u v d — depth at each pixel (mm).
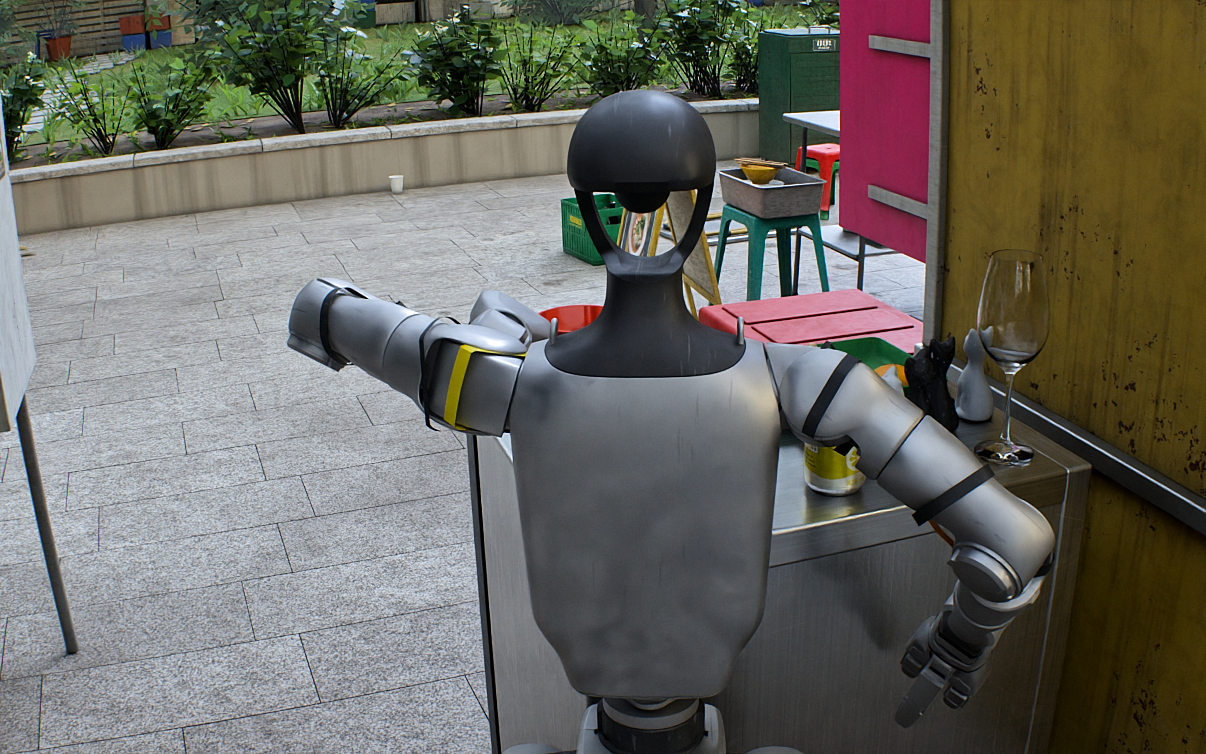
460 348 975
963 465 913
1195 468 1312
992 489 906
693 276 4657
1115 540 1466
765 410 929
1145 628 1418
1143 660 1425
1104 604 1497
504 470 1436
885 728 1339
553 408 933
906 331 2913
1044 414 1568
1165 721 1386
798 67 7503
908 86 1816
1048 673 1395
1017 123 1564
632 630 990
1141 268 1367
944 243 1781
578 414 930
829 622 1266
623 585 974
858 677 1302
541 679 1395
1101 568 1498
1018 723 1409
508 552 1477
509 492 1425
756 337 2927
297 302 1091
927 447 918
